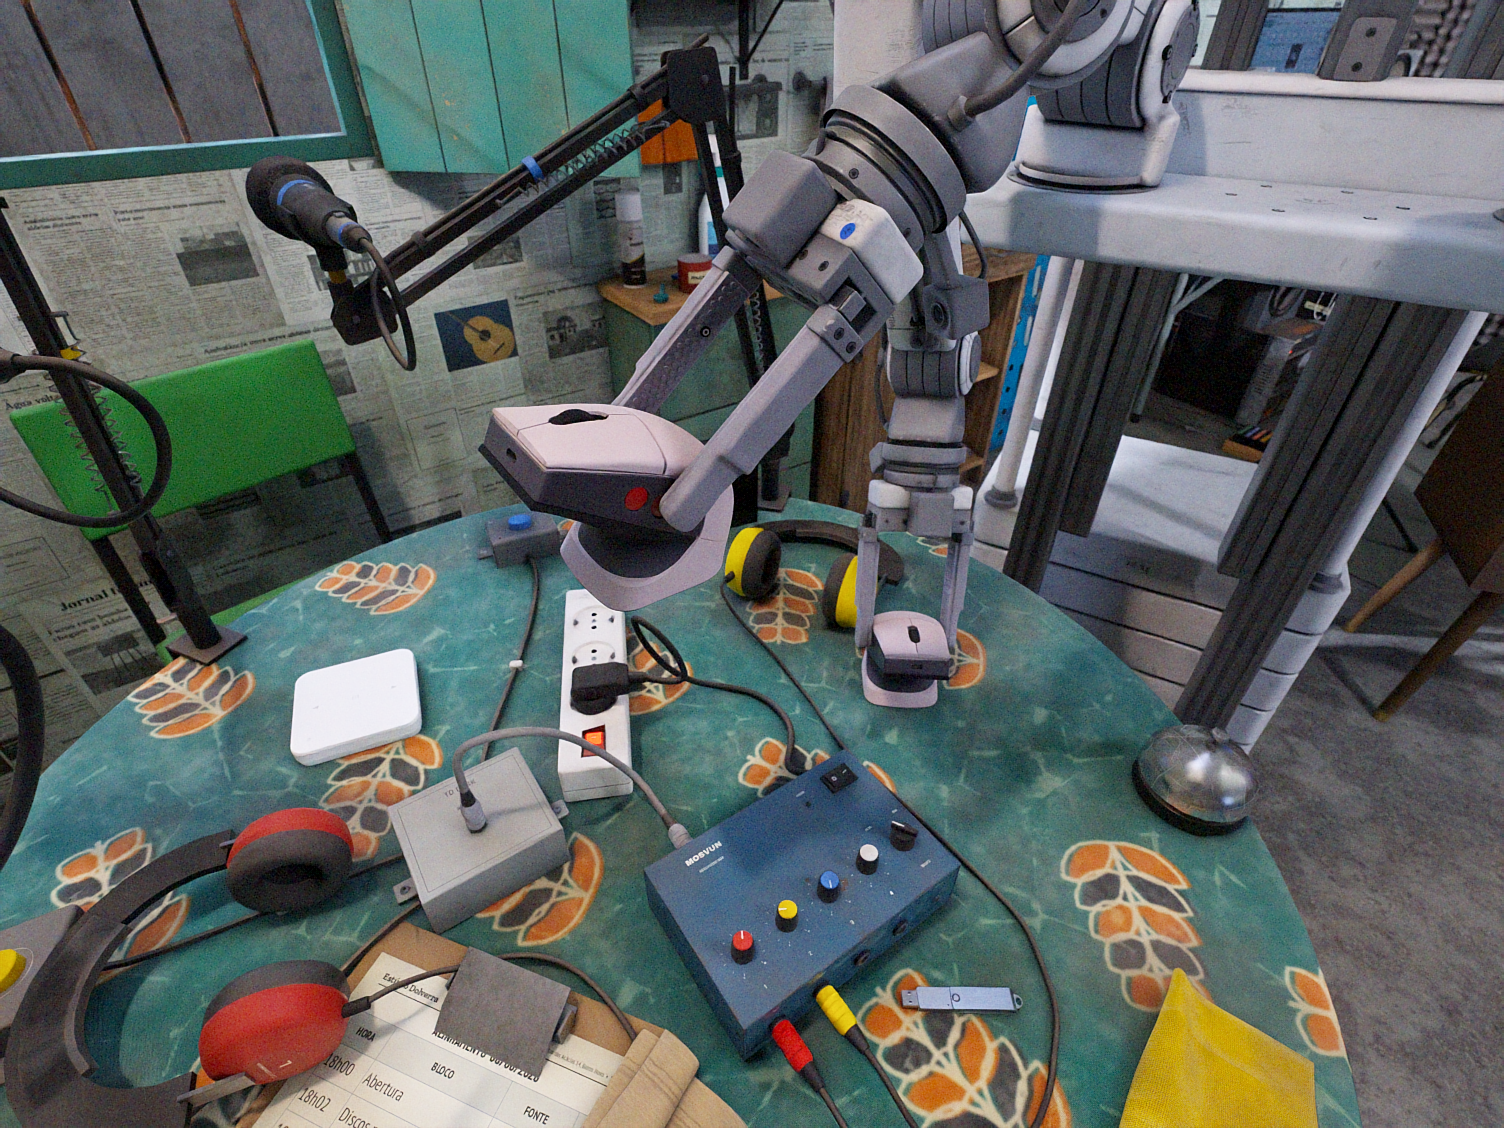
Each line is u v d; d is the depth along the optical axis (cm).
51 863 56.1
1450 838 141.6
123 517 38.6
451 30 114.6
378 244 134.9
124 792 61.1
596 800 60.5
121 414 108.5
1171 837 58.0
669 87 63.8
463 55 116.4
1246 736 120.1
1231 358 273.4
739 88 151.7
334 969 44.7
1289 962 50.5
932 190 29.8
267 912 52.5
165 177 114.3
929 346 56.8
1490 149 62.1
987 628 77.2
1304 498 87.8
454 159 125.7
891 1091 42.4
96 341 119.2
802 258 30.2
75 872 55.5
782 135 170.0
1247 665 102.0
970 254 185.4
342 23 117.2
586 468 29.3
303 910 53.2
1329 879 134.9
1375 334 76.8
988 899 53.9
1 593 128.7
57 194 108.6
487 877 51.7
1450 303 55.1
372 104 122.2
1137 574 114.4
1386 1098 108.1
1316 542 89.6
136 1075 45.1
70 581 133.7
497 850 52.4
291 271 129.5
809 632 76.6
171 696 69.4
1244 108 68.2
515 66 116.4
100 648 141.9
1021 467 129.5
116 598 139.3
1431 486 161.3
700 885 49.4
